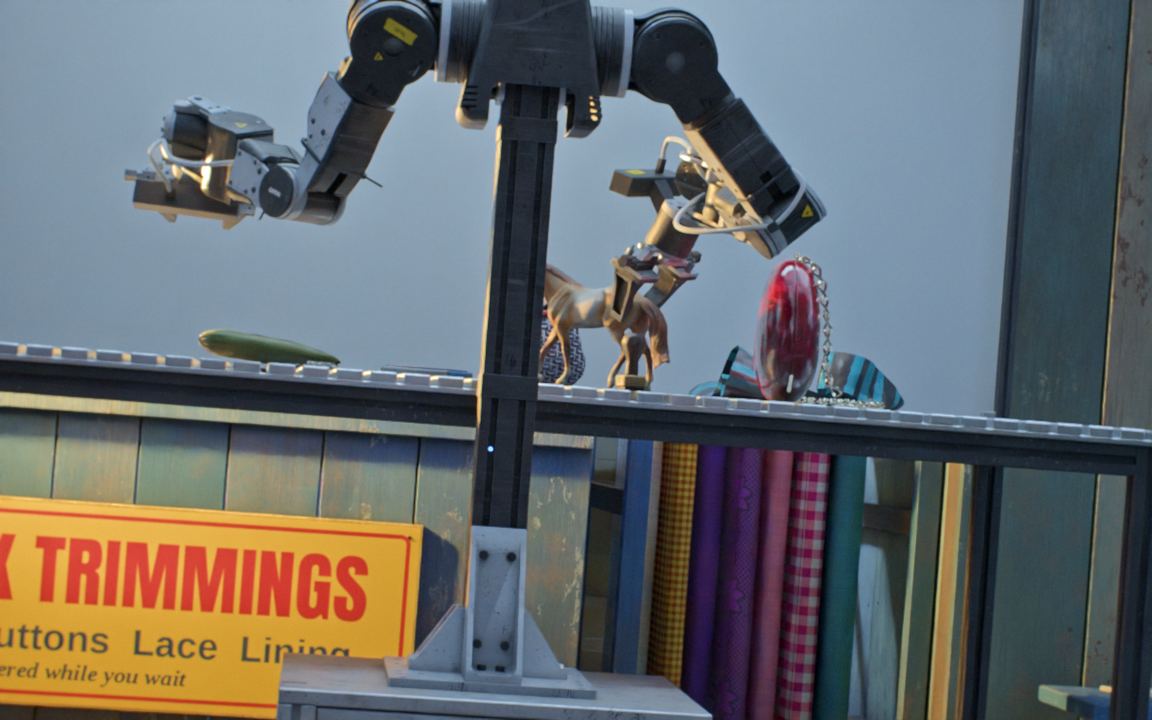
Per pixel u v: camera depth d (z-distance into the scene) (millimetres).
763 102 4055
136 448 4135
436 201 3991
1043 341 4280
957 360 4093
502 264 3069
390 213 3982
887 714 4583
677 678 4407
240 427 4160
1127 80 4301
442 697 2884
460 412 3228
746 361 3516
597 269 4022
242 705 4150
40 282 3917
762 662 4453
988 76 4100
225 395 3192
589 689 2982
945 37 4091
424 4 3058
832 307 4068
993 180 4100
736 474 4439
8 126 3911
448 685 2957
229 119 3230
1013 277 4088
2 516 4094
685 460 4406
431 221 3990
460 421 3219
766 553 4461
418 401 3213
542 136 3064
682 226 3194
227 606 4147
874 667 4689
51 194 3919
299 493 4174
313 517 4169
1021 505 4275
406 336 3985
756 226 3125
